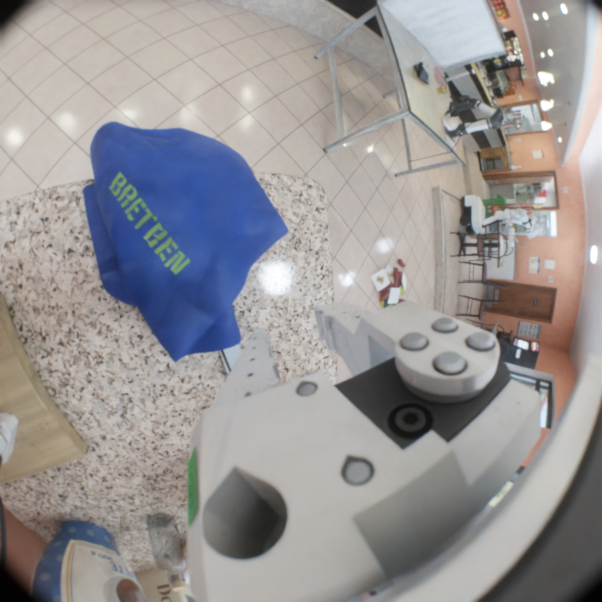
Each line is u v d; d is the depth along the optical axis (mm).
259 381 58
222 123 1055
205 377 189
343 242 1763
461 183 3596
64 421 101
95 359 127
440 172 2879
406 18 756
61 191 94
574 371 2515
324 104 1455
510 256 4024
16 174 394
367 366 64
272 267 218
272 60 1112
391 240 2164
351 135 1271
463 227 3329
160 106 812
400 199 2203
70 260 109
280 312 230
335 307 105
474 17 519
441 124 1144
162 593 94
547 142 2673
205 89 929
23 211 74
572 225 2814
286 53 1154
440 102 1155
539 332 3962
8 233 67
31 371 84
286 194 215
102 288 128
